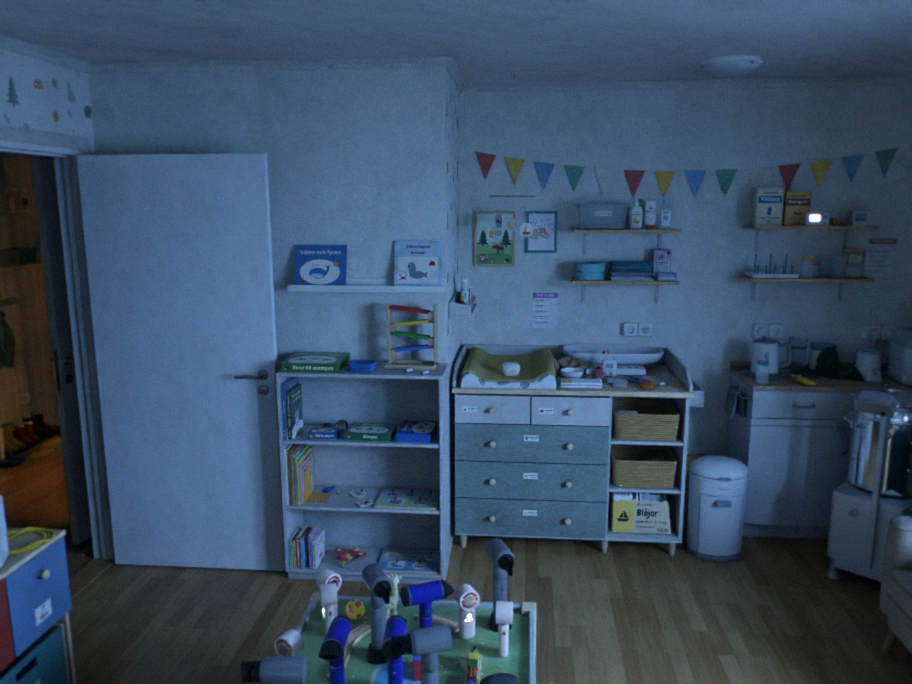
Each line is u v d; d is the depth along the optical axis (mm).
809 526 4111
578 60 3504
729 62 3398
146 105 3588
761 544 4057
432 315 3535
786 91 4059
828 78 3990
